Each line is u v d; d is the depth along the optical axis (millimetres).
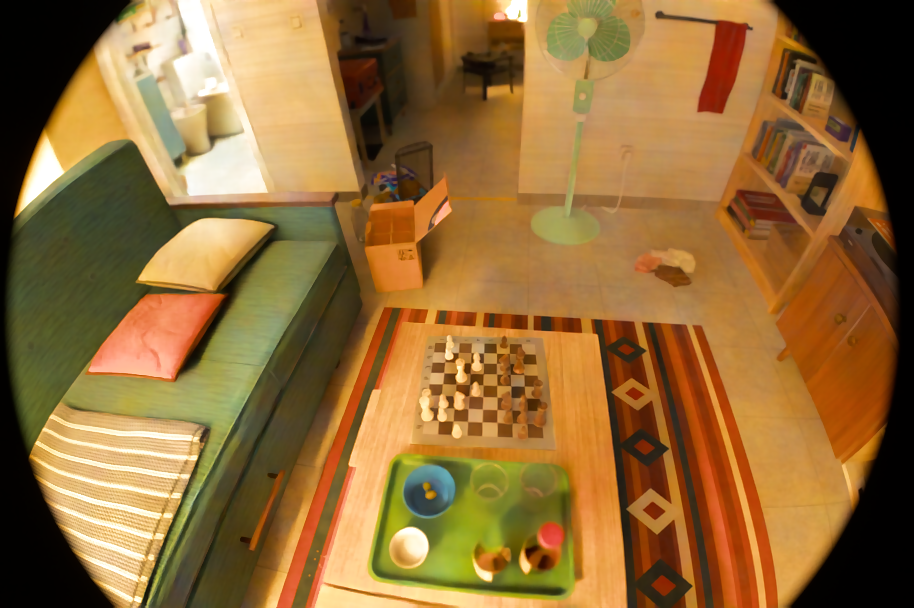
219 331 1136
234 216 1465
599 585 638
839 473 1083
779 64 1497
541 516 728
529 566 585
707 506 1084
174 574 699
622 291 1766
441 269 1963
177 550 720
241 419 942
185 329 1043
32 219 894
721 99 1710
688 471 1166
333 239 1481
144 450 853
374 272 1775
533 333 1062
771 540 988
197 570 776
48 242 956
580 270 1888
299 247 1421
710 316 1622
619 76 1767
